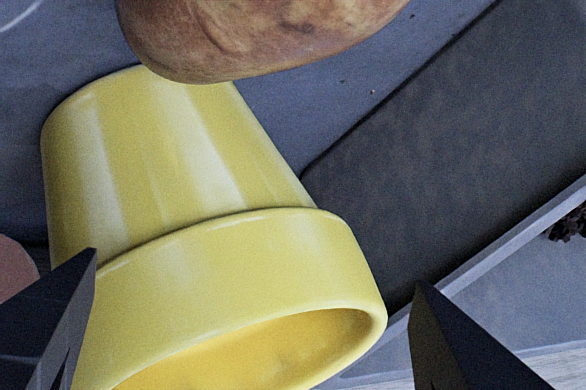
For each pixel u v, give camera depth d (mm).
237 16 316
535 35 465
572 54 451
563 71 452
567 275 647
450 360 199
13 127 427
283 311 367
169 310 362
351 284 388
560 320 627
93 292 217
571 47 452
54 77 411
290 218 387
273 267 373
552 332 618
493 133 469
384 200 502
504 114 467
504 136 465
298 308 369
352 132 525
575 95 446
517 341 598
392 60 494
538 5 467
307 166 542
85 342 369
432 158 489
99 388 364
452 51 493
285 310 367
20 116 423
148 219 382
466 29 492
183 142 400
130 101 409
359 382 527
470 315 585
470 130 478
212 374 449
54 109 421
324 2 310
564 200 433
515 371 196
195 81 346
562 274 644
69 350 201
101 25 397
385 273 494
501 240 448
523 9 471
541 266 636
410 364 545
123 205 387
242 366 451
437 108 492
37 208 482
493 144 468
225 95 426
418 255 483
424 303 216
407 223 491
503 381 192
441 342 205
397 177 500
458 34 495
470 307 587
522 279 621
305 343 447
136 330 362
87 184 397
